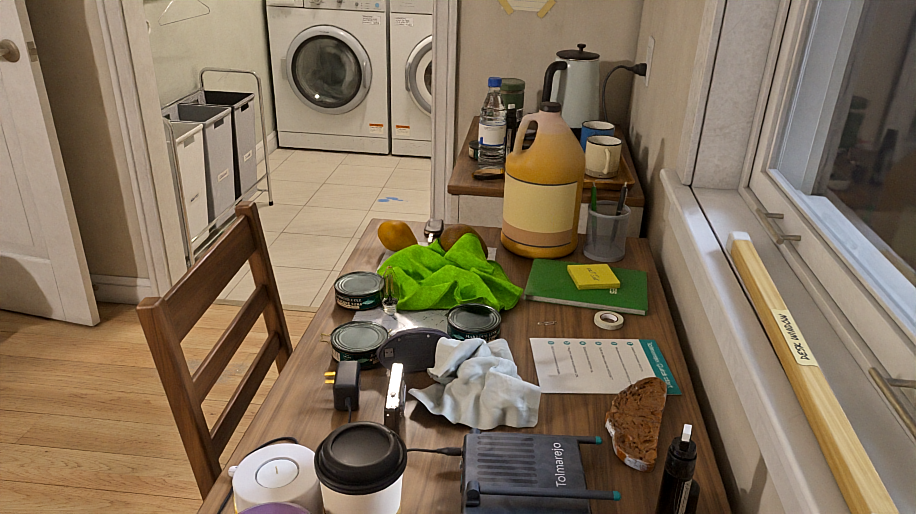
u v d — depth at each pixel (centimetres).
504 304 118.7
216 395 214.3
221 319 253.7
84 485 180.2
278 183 380.3
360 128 421.9
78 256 233.8
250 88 391.4
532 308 119.1
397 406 85.3
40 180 223.4
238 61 373.3
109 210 246.1
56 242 232.8
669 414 94.8
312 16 396.4
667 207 139.7
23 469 184.7
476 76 211.6
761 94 110.9
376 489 59.8
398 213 348.1
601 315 116.1
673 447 70.8
